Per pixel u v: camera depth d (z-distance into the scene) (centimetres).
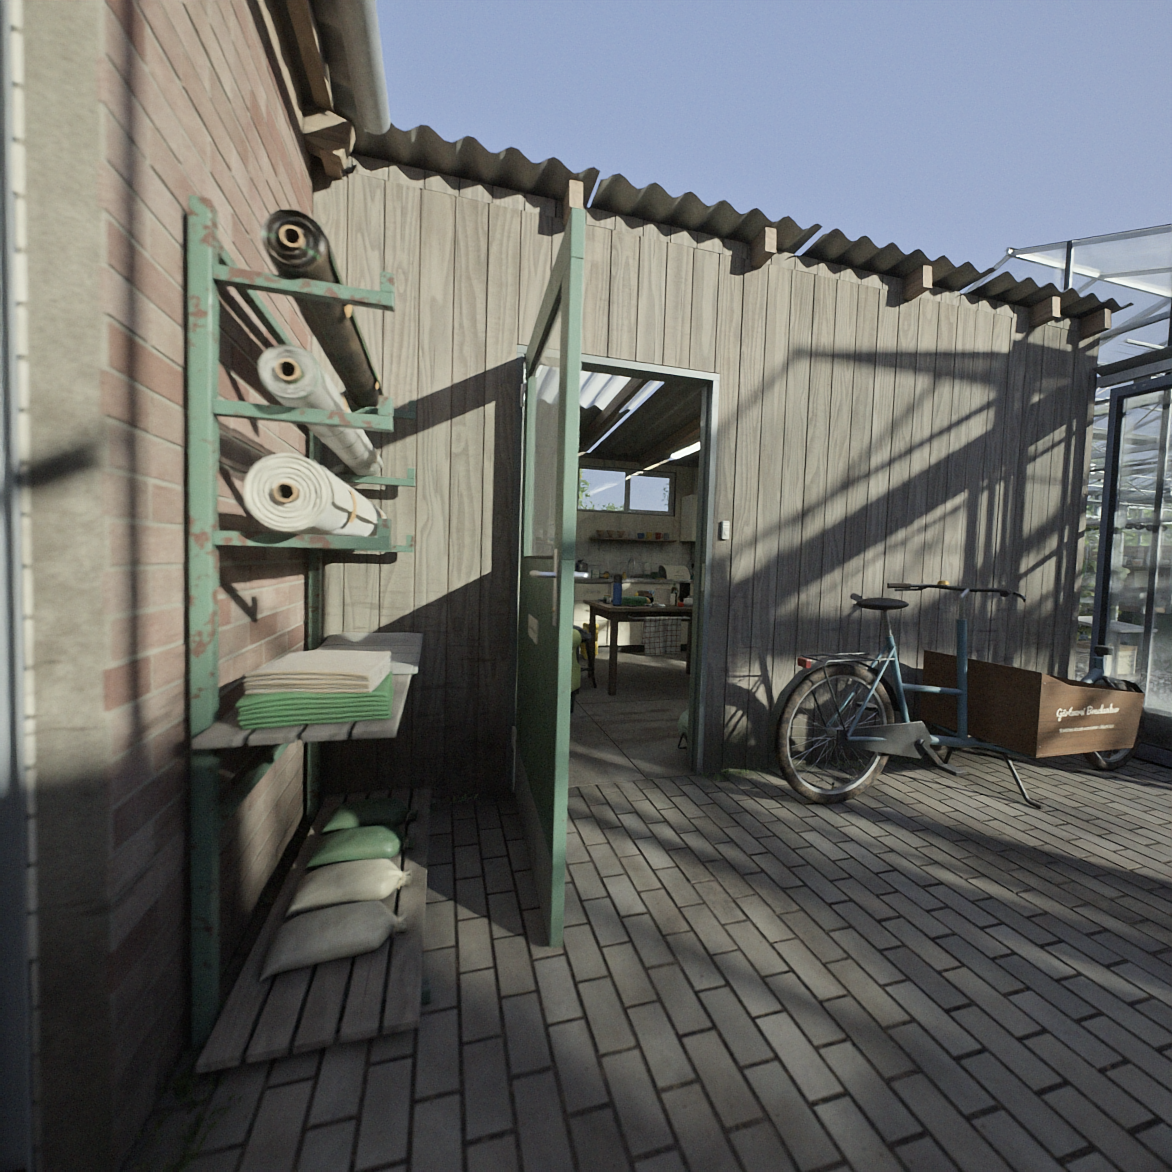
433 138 202.9
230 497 129.5
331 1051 111.2
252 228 140.9
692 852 192.3
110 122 81.3
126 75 85.2
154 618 96.7
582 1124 98.4
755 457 262.3
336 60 177.6
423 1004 122.9
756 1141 96.4
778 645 272.4
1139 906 168.6
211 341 104.4
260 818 156.8
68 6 78.1
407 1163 91.3
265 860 161.5
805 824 215.2
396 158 210.6
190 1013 113.8
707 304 250.7
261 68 145.9
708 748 264.1
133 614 90.4
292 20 158.6
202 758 107.5
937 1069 111.4
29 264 78.5
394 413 204.5
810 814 224.3
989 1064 112.8
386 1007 115.4
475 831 201.6
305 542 111.1
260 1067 107.4
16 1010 87.0
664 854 189.9
